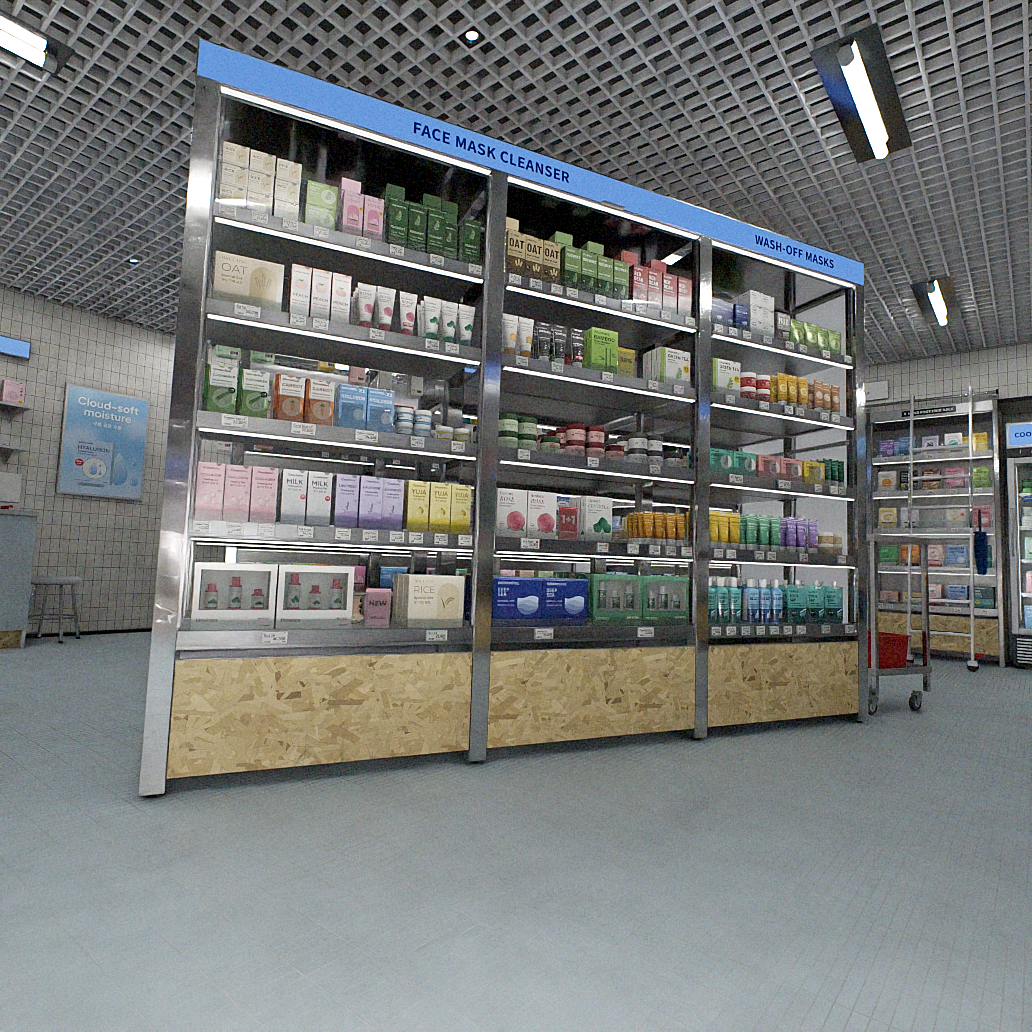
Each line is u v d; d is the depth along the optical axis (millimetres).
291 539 1902
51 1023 891
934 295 4151
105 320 5182
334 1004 948
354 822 1608
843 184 3102
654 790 1918
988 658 5384
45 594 4721
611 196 2472
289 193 1998
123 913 1168
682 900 1282
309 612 1936
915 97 2560
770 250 2819
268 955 1059
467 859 1428
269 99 1953
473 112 2695
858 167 2986
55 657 3919
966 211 3345
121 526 5234
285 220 1955
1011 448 5049
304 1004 946
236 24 2291
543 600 2285
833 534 2958
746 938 1157
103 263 4279
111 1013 914
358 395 2037
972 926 1223
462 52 2393
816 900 1301
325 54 2888
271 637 1866
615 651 2356
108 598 5147
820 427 3124
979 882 1403
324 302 2023
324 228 2003
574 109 2679
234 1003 943
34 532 4283
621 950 1107
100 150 3037
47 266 4351
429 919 1183
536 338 2400
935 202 3225
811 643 2782
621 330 2732
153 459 5437
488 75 2537
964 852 1555
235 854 1414
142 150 3078
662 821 1683
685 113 2658
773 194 3210
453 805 1744
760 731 2681
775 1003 984
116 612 5189
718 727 2726
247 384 1899
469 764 2106
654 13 2186
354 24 2273
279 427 1922
